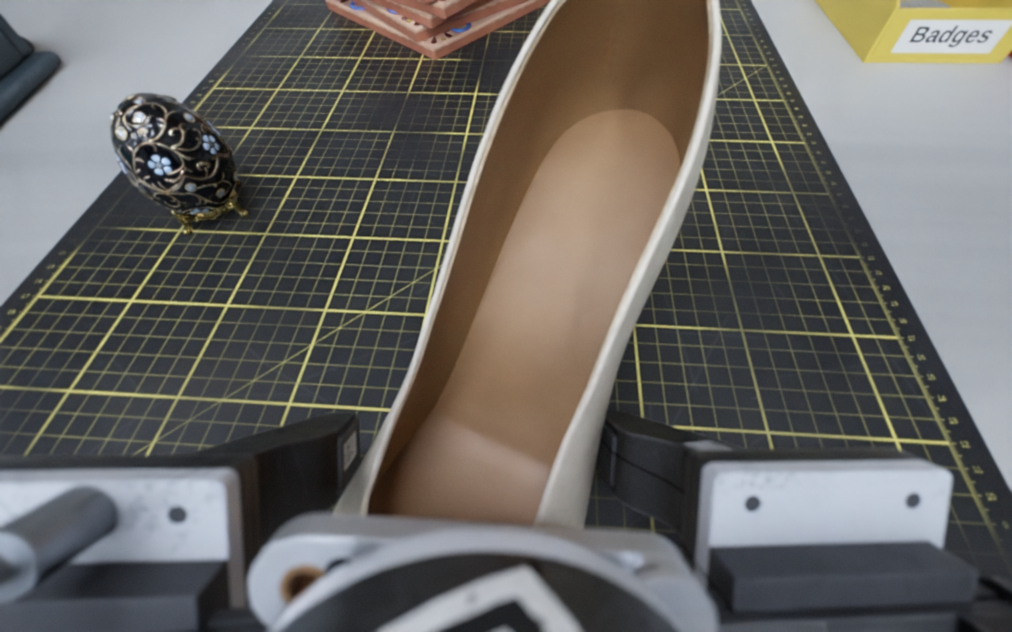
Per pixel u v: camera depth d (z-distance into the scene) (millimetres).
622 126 173
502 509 163
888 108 323
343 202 268
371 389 198
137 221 262
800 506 77
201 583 65
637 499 127
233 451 106
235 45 383
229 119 320
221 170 237
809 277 230
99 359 209
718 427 186
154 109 212
